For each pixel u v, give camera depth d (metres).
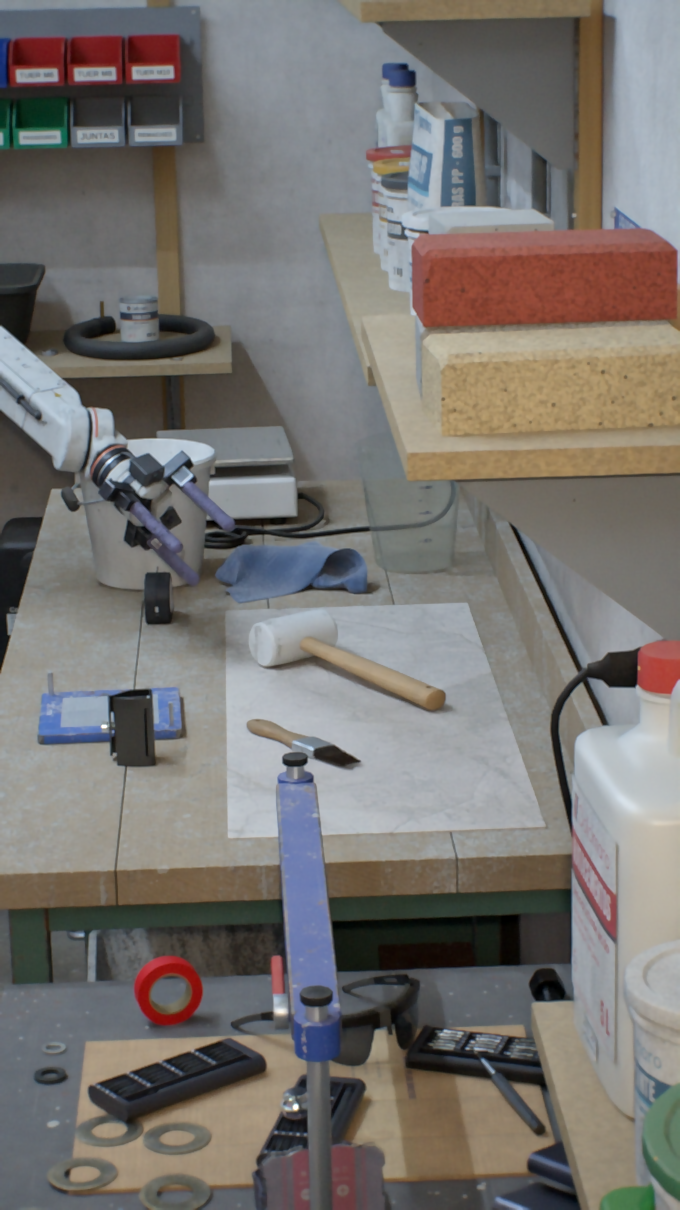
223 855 2.686
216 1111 2.335
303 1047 2.009
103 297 5.163
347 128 5.097
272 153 5.103
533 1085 2.372
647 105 2.513
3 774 2.948
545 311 2.032
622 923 1.689
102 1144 2.275
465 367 1.908
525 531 2.008
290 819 2.452
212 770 2.946
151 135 4.880
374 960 3.988
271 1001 2.573
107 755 3.005
